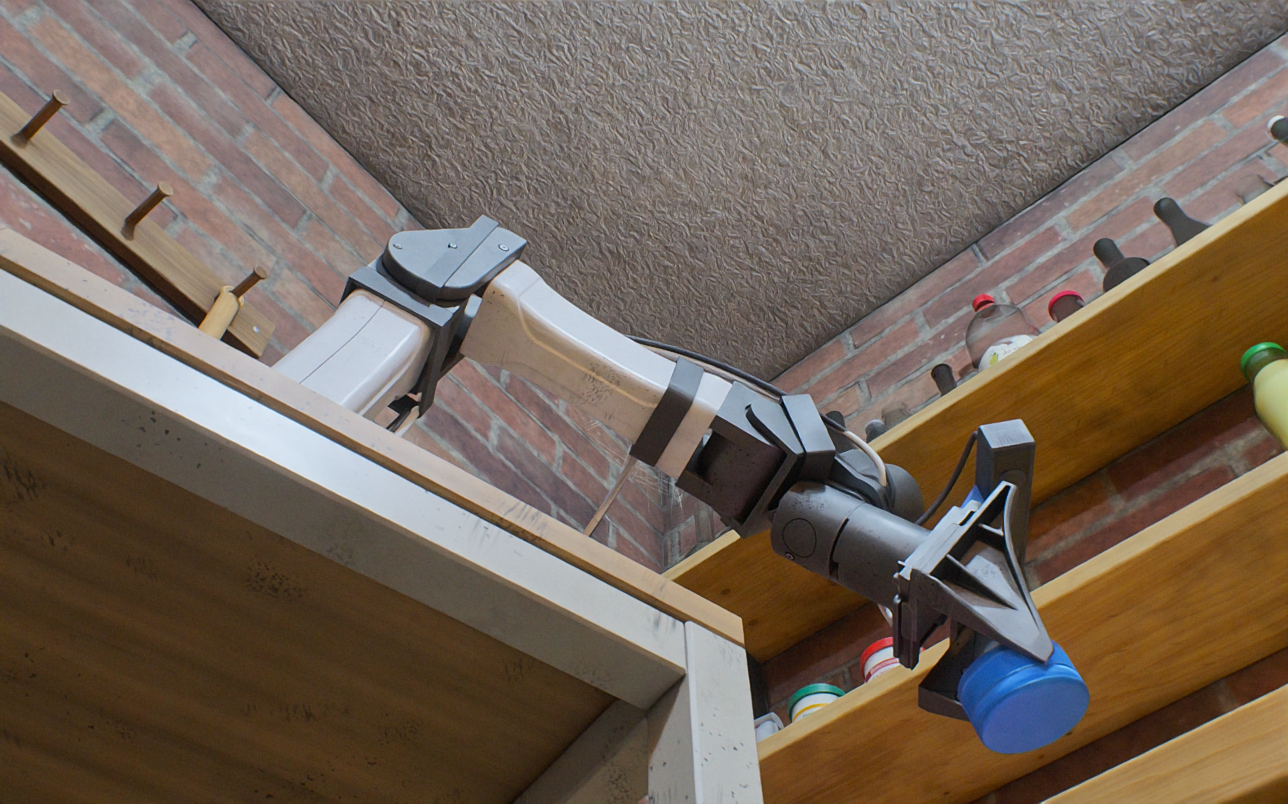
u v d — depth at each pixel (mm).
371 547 361
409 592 372
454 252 775
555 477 1782
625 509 1916
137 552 394
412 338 712
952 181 1882
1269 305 1299
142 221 1285
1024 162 1867
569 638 384
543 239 1923
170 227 1356
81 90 1365
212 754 449
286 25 1725
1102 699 1146
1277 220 1243
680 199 1889
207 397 347
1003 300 1783
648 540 1919
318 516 354
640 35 1744
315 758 452
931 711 731
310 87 1777
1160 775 457
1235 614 1087
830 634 1546
